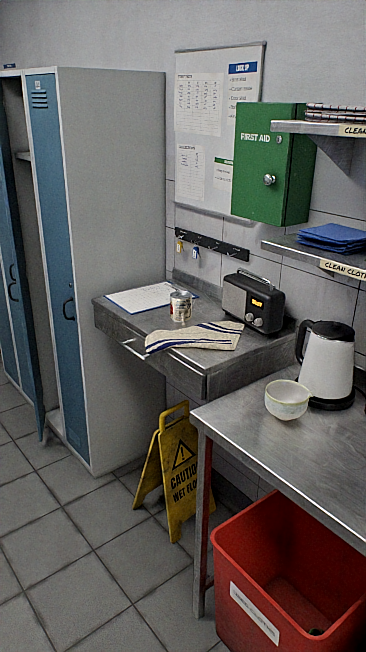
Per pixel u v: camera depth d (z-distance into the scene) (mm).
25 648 1642
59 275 2035
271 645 1399
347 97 1304
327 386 1362
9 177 2051
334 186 1406
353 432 1290
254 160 1446
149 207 2018
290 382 1370
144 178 1955
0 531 2083
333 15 1276
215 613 1653
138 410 2395
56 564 1939
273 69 1467
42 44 2561
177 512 2032
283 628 1318
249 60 1507
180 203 1958
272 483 1158
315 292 1560
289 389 1379
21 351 2761
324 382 1361
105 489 2315
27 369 2760
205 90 1689
